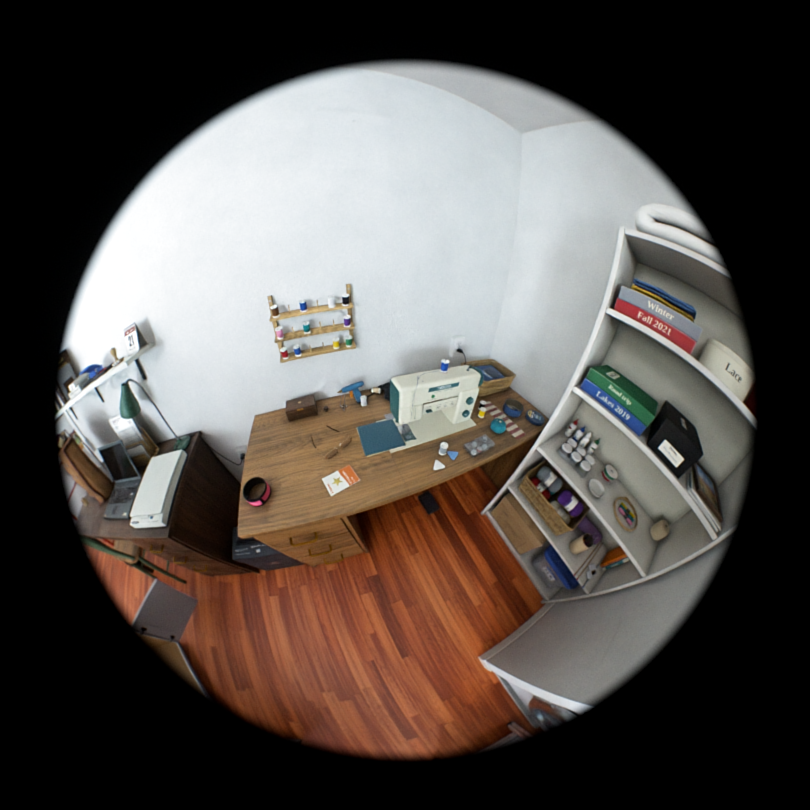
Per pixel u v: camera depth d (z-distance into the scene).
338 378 0.931
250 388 0.751
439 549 1.046
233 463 0.923
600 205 0.300
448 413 0.861
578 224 0.439
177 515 0.400
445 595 0.821
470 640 0.596
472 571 0.926
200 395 0.633
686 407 0.268
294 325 0.693
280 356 0.715
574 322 0.673
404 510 1.252
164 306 0.354
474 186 0.536
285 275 0.559
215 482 0.745
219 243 0.359
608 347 0.536
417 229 0.628
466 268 0.818
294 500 0.539
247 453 0.652
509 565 0.931
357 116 0.207
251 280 0.508
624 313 0.324
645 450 0.321
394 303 0.813
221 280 0.446
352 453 0.708
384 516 1.210
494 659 0.430
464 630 0.648
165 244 0.224
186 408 0.618
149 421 0.511
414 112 0.227
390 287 0.760
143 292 0.259
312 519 0.501
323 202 0.439
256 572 0.755
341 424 0.822
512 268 0.874
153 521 0.287
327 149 0.290
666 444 0.258
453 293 0.885
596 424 0.672
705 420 0.190
